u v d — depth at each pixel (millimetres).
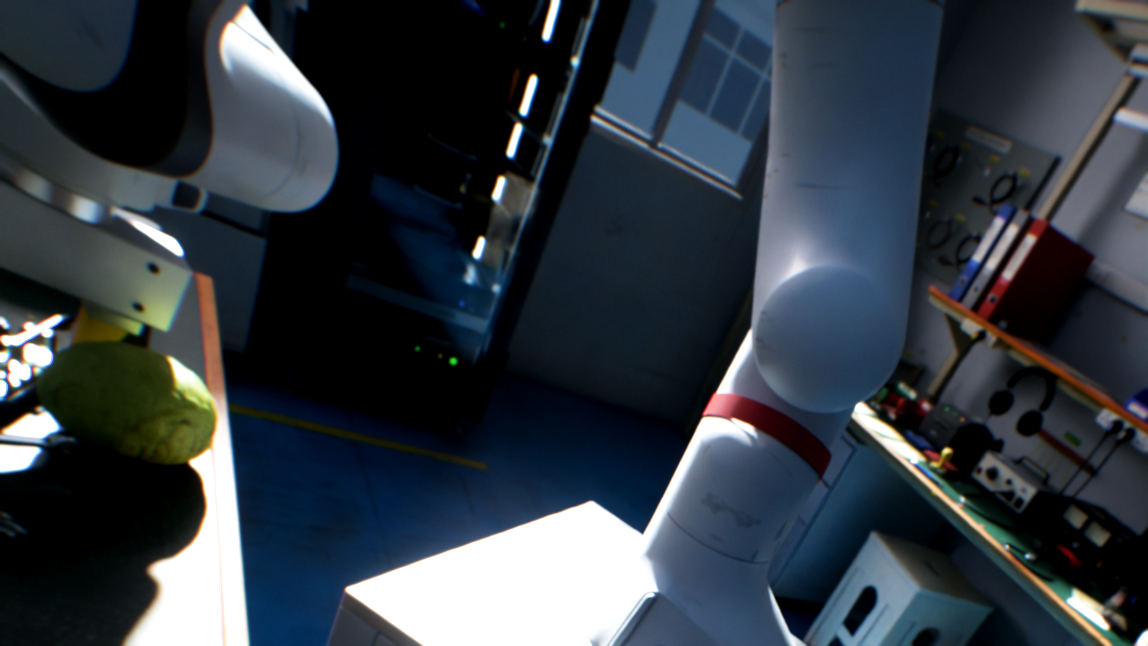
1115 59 2925
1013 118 3218
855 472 2693
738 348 3949
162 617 572
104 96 502
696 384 3975
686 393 3983
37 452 649
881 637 2513
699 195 3432
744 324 3883
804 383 576
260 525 1988
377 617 672
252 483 2104
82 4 490
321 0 2248
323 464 2324
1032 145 3136
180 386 663
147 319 691
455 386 2681
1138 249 2766
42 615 533
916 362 3360
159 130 515
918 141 589
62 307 825
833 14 544
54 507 610
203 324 928
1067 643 2802
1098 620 1989
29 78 504
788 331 561
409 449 2618
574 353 3631
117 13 493
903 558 2548
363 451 2479
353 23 2058
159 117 511
